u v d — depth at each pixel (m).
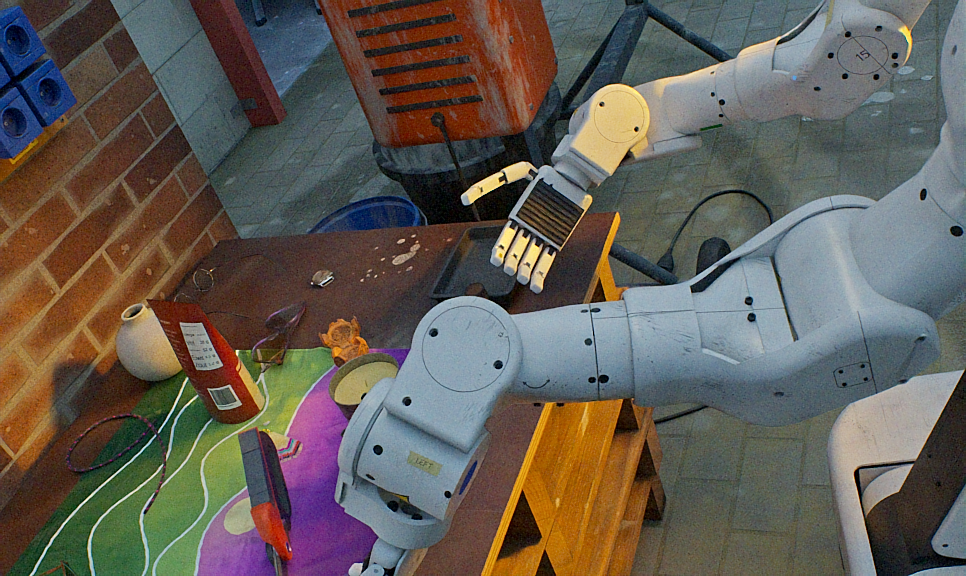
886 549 1.168
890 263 0.654
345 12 1.572
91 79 1.564
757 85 1.161
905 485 1.169
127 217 1.627
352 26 1.585
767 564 1.614
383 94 1.652
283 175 3.349
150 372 1.433
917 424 1.260
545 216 1.257
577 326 0.737
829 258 0.689
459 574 1.017
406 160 2.763
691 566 1.657
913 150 2.333
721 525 1.700
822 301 0.678
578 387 0.739
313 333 1.443
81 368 1.536
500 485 1.093
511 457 1.121
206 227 1.798
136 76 1.650
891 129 2.426
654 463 1.657
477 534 1.050
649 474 1.676
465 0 1.487
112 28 1.605
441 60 1.569
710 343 0.721
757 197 2.375
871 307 0.652
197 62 3.500
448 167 2.419
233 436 1.313
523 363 0.734
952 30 0.584
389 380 0.761
